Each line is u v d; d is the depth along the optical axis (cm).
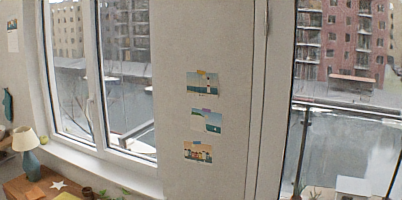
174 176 137.1
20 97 199.2
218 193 126.7
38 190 165.6
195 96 119.2
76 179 184.9
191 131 124.9
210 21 107.2
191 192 134.5
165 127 131.5
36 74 192.0
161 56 122.4
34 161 177.2
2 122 235.8
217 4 104.0
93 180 173.9
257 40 100.5
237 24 102.4
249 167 115.5
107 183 166.8
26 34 178.6
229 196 124.1
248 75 105.5
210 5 105.5
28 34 180.2
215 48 109.2
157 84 127.4
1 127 224.8
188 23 112.0
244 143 113.6
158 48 122.1
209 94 115.2
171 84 123.6
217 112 115.9
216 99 114.7
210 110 117.2
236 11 101.2
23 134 166.7
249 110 108.9
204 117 119.4
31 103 191.1
